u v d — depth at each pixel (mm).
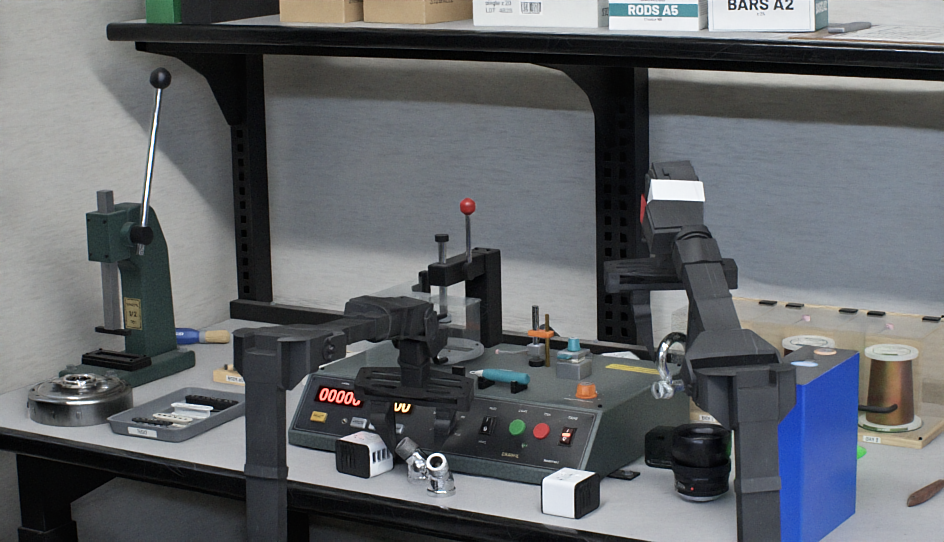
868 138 3020
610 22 2794
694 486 2441
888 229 3029
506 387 2657
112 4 3339
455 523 2440
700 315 2074
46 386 2914
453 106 3399
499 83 3344
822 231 3087
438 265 2768
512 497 2497
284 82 3577
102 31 3324
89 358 3096
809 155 3076
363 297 2428
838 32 2641
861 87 3011
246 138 3469
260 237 3519
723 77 3128
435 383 2525
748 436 1958
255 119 3478
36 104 3202
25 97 3178
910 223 3008
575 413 2548
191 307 3593
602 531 2360
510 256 3393
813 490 2268
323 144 3556
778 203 3118
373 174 3511
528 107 3323
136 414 2867
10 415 2917
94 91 3320
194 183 3571
